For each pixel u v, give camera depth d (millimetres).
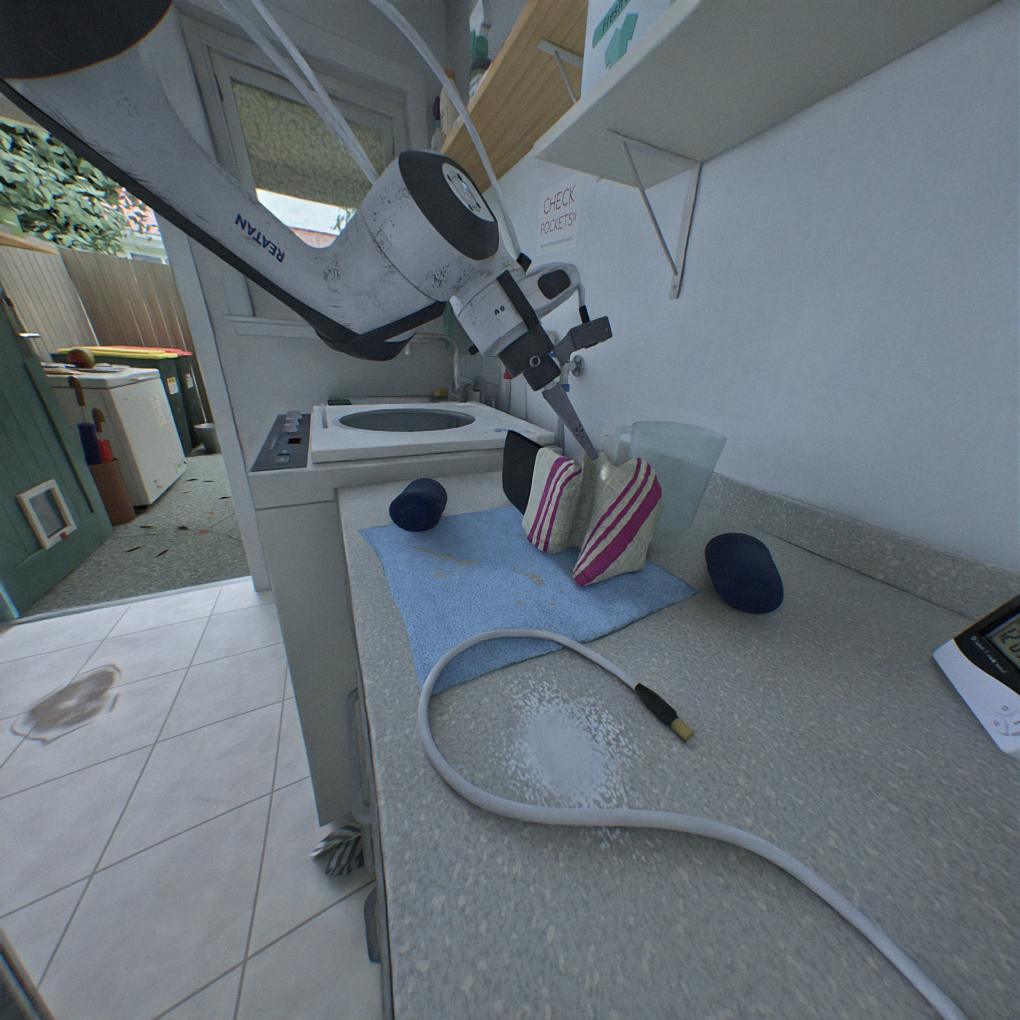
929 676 329
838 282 485
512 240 410
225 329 1480
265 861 924
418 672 301
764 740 264
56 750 1162
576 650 329
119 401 2419
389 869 192
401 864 193
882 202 447
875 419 468
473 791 218
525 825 210
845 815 227
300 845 949
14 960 437
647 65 431
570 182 925
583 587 421
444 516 572
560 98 851
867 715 289
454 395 1643
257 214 289
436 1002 159
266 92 1419
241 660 1455
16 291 3012
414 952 169
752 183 562
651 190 719
